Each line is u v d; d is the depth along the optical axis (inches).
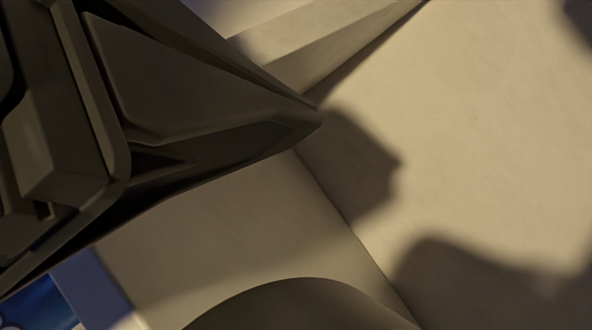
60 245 2.91
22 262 2.89
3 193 2.41
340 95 13.72
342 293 3.43
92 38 3.19
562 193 12.49
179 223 8.38
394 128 13.42
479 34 12.60
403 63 13.18
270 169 12.21
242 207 10.20
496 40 12.51
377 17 11.49
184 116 3.47
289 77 11.40
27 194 2.46
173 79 3.66
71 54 2.96
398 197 13.60
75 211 2.74
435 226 13.42
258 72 5.12
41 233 2.61
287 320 3.03
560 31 12.10
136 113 3.06
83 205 2.72
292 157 13.68
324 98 13.85
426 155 13.28
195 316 7.42
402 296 13.87
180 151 4.89
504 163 12.78
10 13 2.81
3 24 2.75
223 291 8.23
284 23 10.03
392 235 13.76
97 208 2.77
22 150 2.51
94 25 3.27
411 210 13.54
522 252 12.89
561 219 12.56
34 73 2.67
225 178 10.35
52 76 2.77
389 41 13.21
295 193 12.50
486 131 12.81
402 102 13.29
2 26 2.75
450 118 13.01
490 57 12.59
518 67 12.44
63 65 2.90
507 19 12.39
